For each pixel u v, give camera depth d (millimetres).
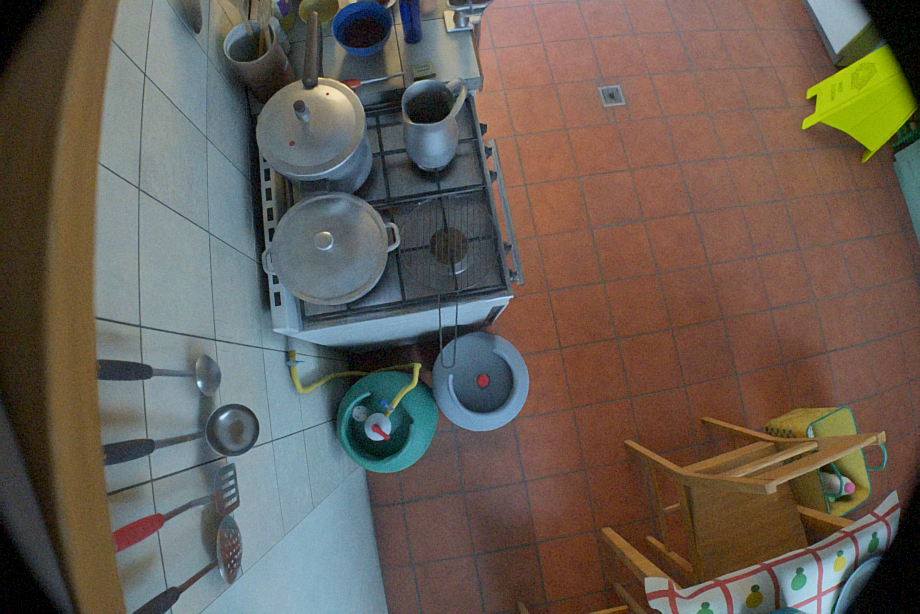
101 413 450
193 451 616
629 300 1872
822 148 2016
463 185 1075
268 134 878
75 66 123
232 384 777
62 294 112
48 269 109
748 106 2054
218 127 874
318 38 919
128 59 577
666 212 1946
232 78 977
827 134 2031
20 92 120
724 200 1958
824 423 1663
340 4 1108
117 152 541
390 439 1279
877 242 1923
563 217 1942
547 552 1685
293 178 886
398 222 1058
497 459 1753
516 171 1983
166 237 639
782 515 1283
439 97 928
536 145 2007
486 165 1078
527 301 1872
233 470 680
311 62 901
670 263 1902
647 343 1837
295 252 880
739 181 1976
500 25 2133
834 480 1556
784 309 1863
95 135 133
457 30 1084
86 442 112
